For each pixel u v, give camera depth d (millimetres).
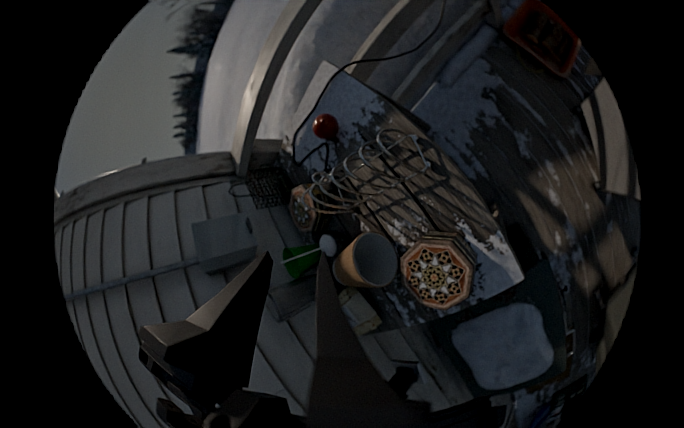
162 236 329
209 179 508
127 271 210
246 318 73
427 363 531
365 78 541
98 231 153
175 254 333
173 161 426
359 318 368
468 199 240
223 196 514
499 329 333
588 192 305
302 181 522
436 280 249
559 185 459
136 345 130
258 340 352
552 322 217
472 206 237
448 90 767
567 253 446
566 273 443
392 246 350
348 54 655
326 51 652
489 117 662
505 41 377
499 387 293
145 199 324
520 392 493
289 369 339
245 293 75
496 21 283
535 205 588
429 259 252
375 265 384
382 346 509
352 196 401
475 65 595
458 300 226
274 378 301
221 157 561
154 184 352
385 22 345
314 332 436
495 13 227
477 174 796
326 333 54
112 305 125
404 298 355
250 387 260
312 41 622
